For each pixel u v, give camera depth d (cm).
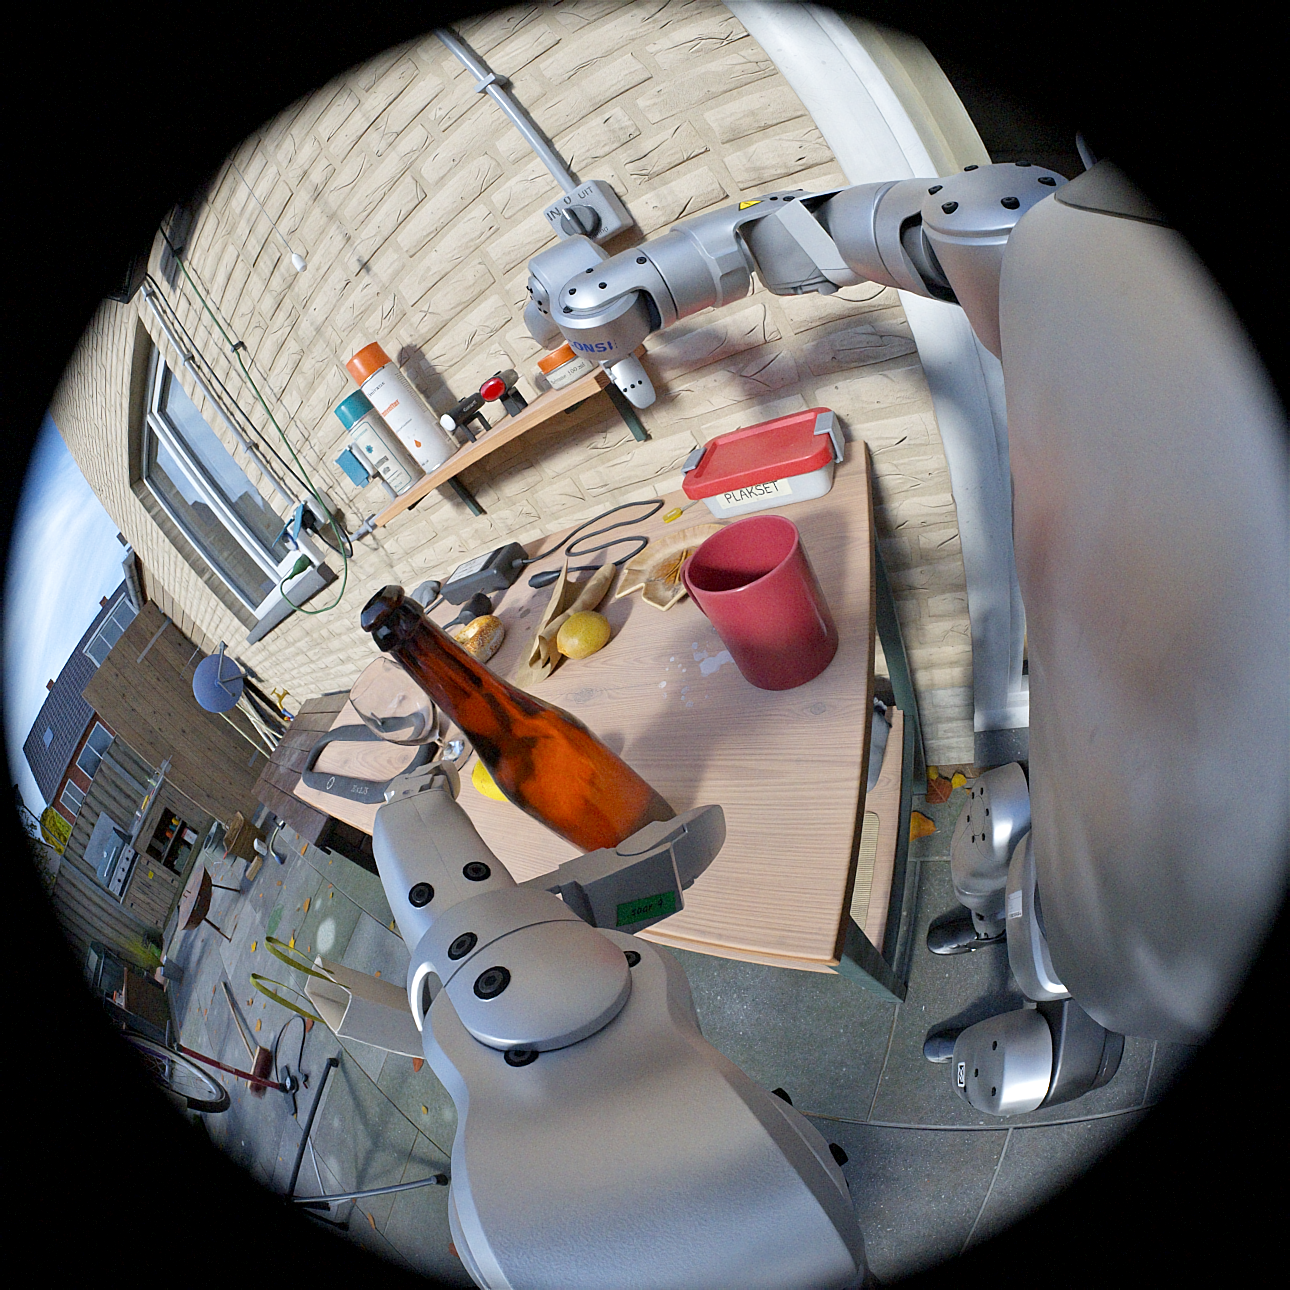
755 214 20.6
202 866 226.8
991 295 11.4
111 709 208.6
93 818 279.0
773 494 50.5
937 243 11.4
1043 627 10.2
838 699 32.0
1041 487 8.9
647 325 26.6
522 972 7.5
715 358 54.0
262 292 52.5
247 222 39.2
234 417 80.1
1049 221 5.5
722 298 25.1
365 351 53.6
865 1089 65.1
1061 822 11.9
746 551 35.8
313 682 209.2
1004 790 34.8
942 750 101.6
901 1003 74.2
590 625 47.5
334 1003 108.7
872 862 67.8
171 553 162.6
